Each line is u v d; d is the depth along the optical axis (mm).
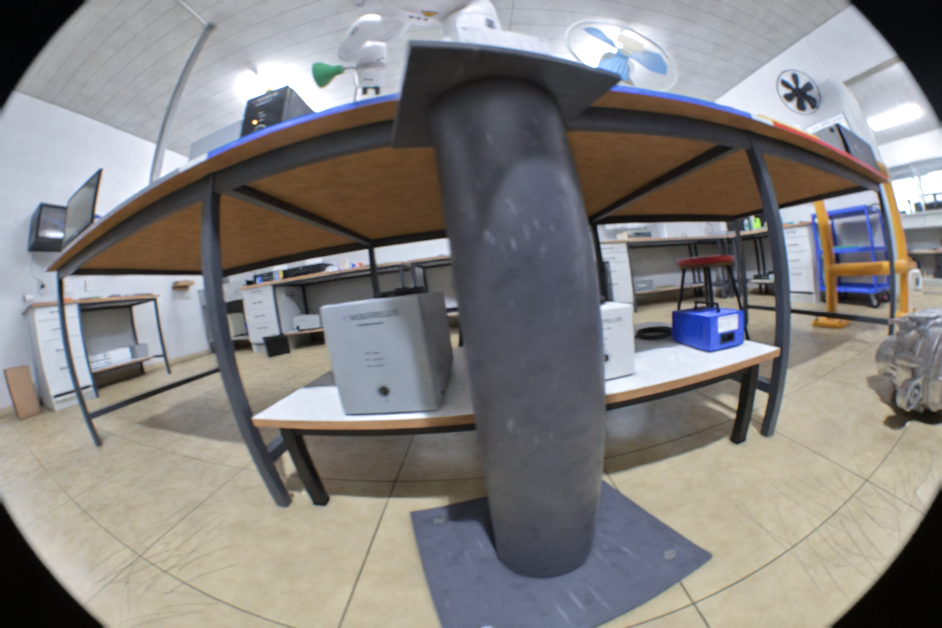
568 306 257
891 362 274
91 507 215
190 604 132
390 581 303
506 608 233
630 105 401
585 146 599
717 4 825
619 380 481
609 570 270
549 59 208
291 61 1660
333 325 447
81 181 1082
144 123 1507
